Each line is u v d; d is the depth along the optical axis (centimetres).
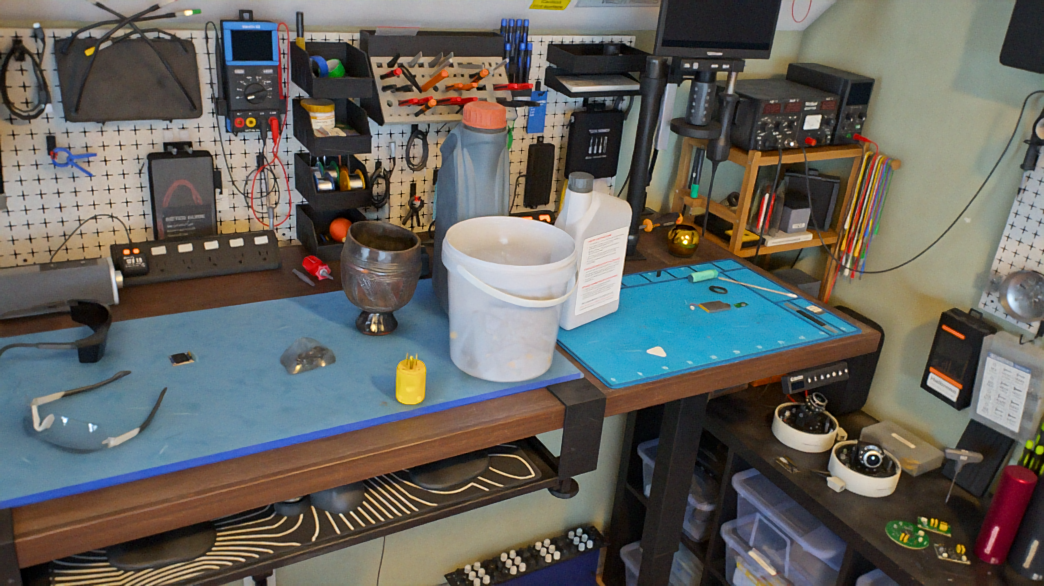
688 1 158.0
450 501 121.1
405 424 117.2
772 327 154.9
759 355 144.8
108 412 113.6
